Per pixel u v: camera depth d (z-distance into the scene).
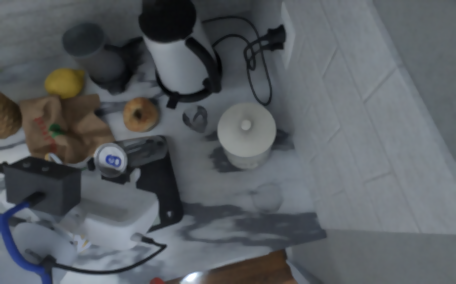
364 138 0.318
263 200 0.645
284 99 0.663
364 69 0.283
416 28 0.214
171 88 0.700
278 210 0.636
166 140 0.707
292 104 0.600
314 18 0.376
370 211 0.350
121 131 0.722
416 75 0.225
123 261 0.623
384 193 0.305
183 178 0.673
